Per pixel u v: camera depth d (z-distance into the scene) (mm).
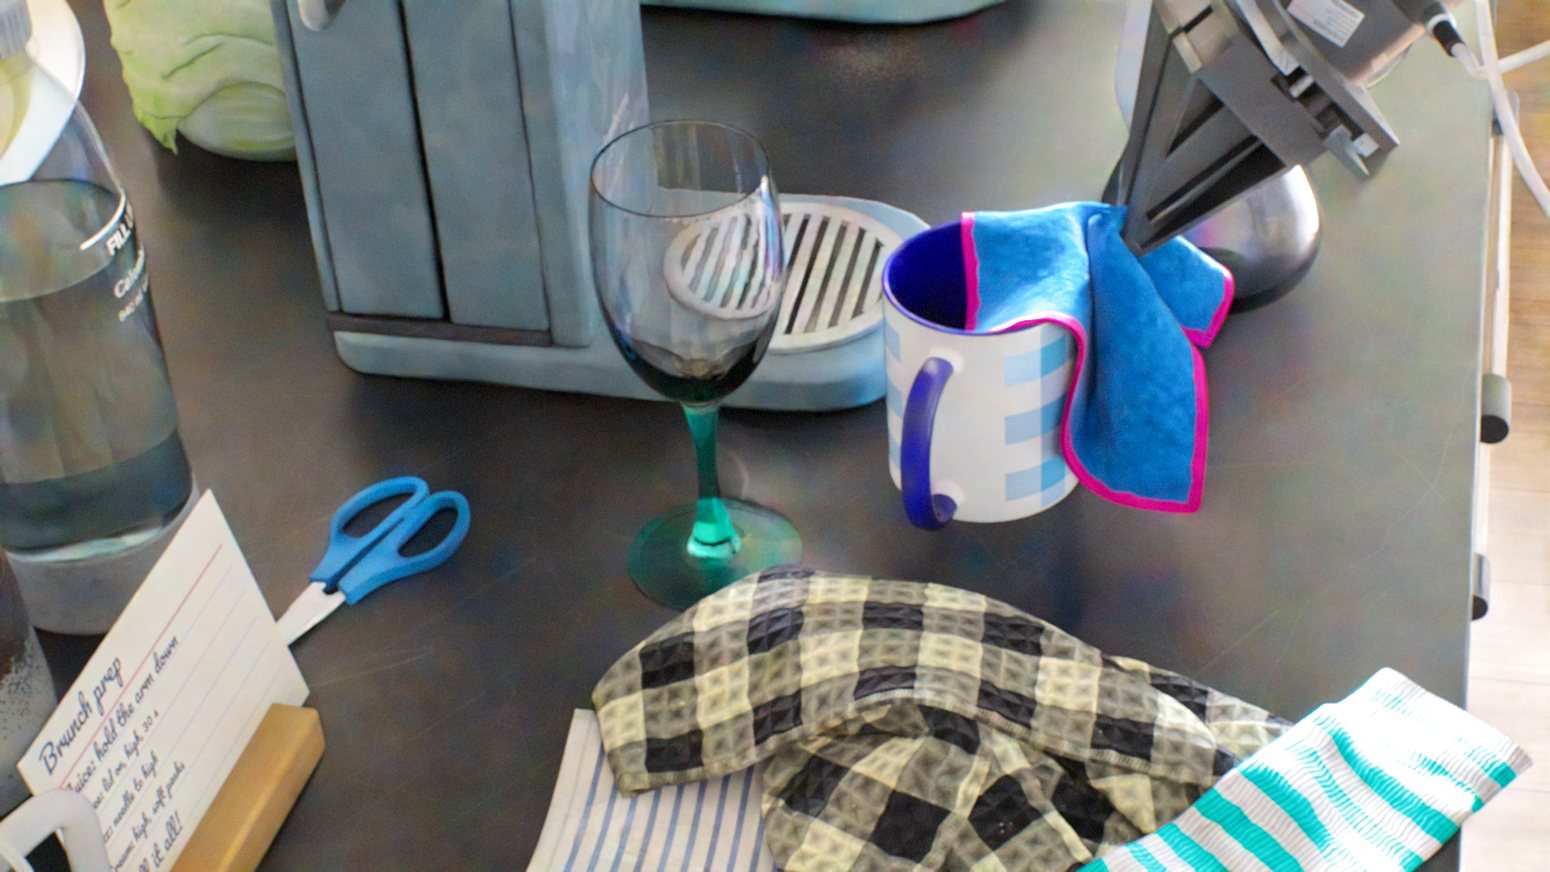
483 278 1308
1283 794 1090
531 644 1213
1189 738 1107
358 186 1291
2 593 1099
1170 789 1101
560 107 1246
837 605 1151
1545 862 2336
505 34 1228
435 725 1179
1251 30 1152
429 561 1249
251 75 1431
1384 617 1197
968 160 1470
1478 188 1427
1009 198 1443
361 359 1347
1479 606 1539
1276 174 1171
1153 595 1215
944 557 1240
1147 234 1203
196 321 1401
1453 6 1143
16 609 1110
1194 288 1218
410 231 1300
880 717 1106
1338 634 1191
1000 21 1571
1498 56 3251
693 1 1581
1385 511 1247
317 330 1390
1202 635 1195
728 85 1537
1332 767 1110
